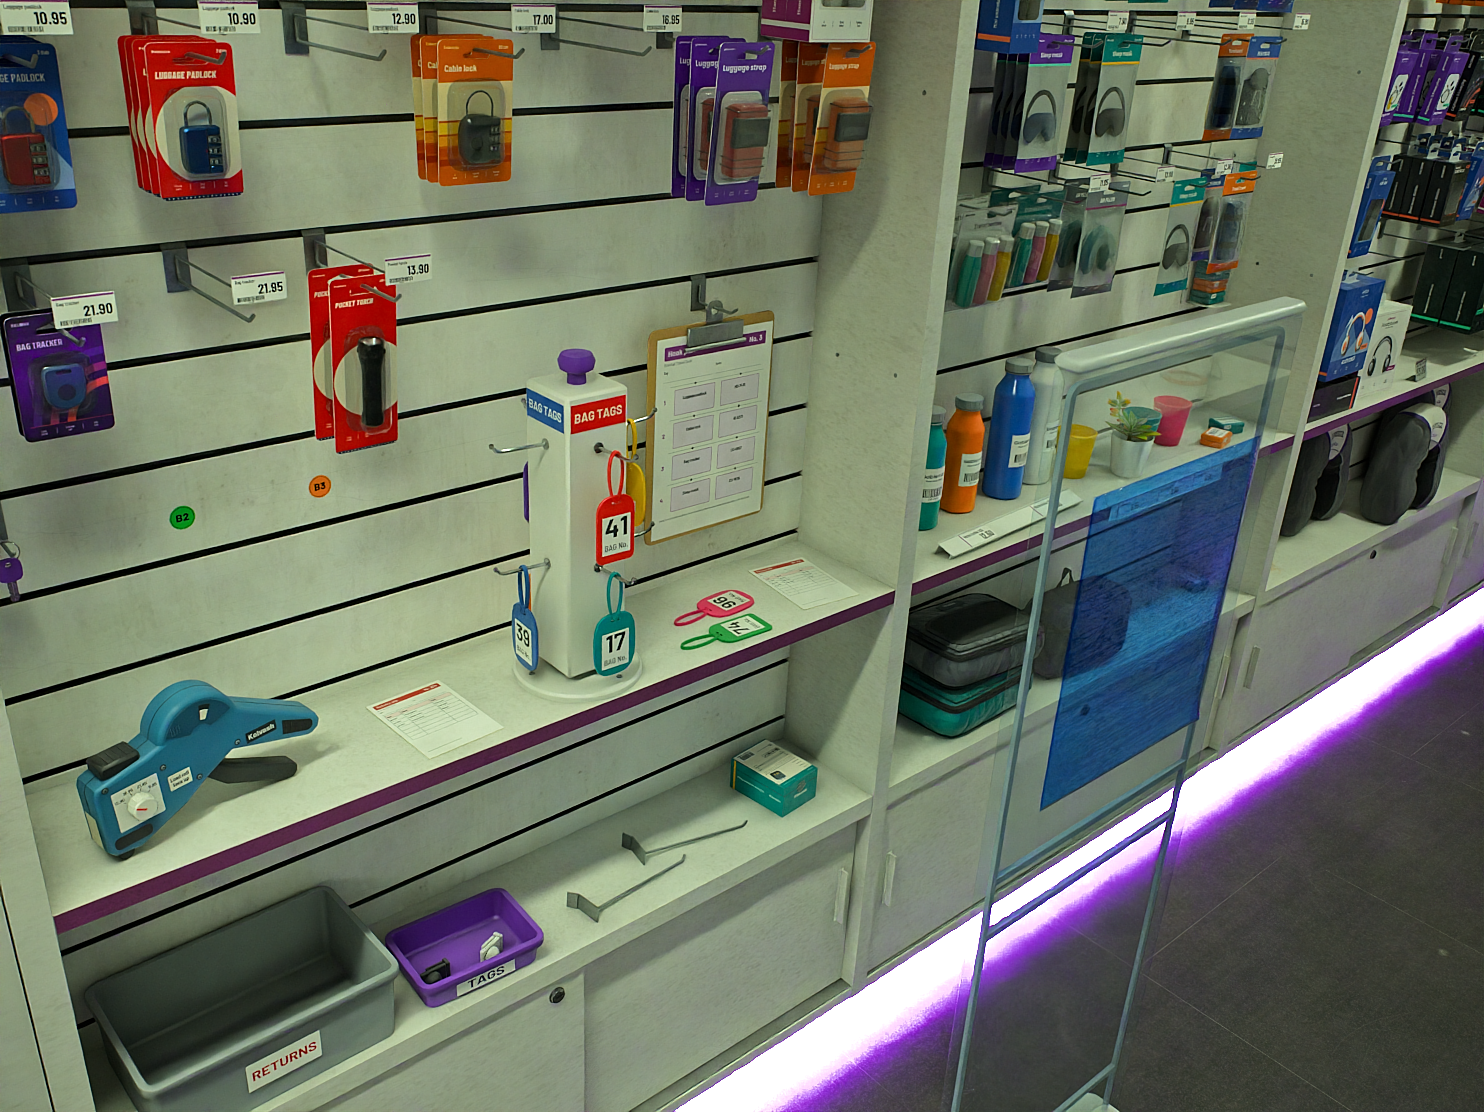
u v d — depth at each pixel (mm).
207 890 1642
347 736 1579
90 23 1223
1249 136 2350
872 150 1830
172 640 1494
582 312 1711
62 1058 1336
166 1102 1453
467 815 1889
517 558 1784
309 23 1354
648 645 1817
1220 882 2853
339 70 1392
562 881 1943
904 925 2414
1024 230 2071
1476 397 3654
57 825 1400
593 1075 1982
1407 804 3156
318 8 1366
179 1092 1460
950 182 1764
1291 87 2601
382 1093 1669
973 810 2434
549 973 1793
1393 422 3303
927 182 1771
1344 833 3037
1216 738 3108
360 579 1630
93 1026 1602
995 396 2306
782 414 2030
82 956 1559
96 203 1281
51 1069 1332
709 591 1975
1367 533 3298
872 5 1624
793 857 2132
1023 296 2336
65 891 1308
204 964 1653
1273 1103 2306
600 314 1732
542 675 1709
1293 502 3193
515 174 1575
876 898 2313
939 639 2303
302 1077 1579
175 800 1373
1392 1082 2364
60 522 1365
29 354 1193
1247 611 2935
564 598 1640
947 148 1737
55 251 1272
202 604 1502
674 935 1993
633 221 1714
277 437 1504
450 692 1678
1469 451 3704
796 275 1945
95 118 1254
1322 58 2542
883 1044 2384
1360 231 2726
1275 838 3006
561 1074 1898
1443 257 3240
